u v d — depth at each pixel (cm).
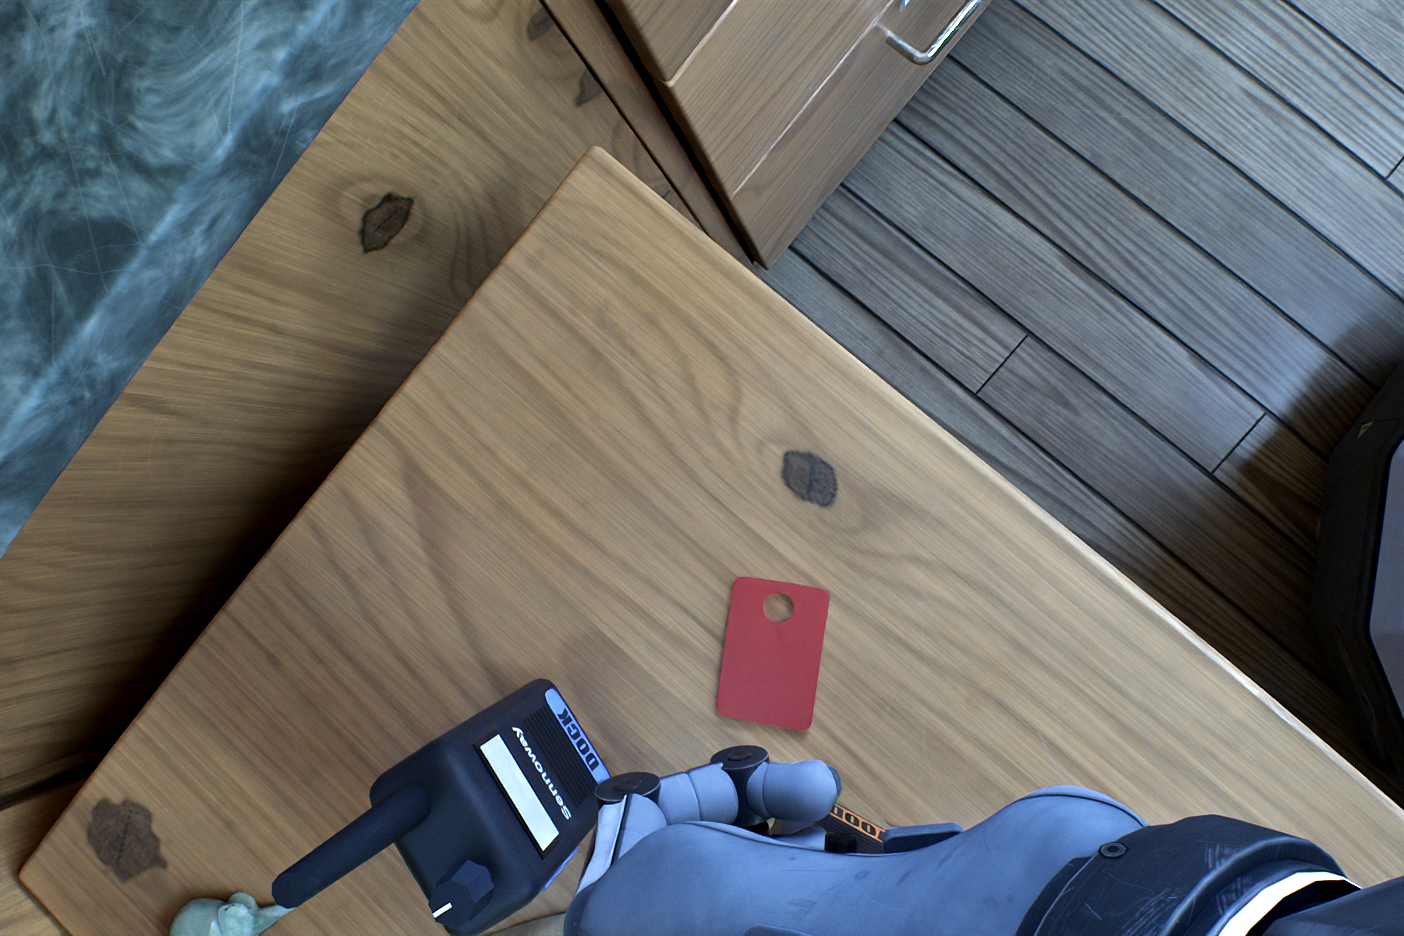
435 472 47.6
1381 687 94.5
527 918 46.9
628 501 46.2
